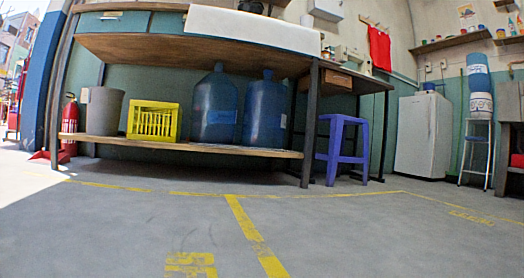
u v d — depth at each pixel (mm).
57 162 818
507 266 199
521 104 651
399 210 779
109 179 859
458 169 1597
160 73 1443
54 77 1127
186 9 904
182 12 930
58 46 1176
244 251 446
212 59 1244
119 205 591
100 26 816
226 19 941
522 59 733
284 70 1345
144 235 444
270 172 1628
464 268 279
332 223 648
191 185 990
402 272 335
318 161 1811
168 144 976
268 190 1052
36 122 1088
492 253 285
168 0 1404
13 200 364
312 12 1685
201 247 441
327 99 1803
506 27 822
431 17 1807
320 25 1755
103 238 380
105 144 1363
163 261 358
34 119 1073
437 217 651
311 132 1141
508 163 818
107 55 1125
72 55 1228
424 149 1651
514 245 261
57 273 216
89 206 523
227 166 1612
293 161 1749
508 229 373
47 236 299
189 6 906
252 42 1028
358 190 1176
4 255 168
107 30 830
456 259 327
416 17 2046
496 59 1061
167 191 837
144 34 888
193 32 907
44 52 1050
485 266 249
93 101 980
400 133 1962
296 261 415
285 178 1425
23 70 1300
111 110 1044
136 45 1004
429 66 1945
